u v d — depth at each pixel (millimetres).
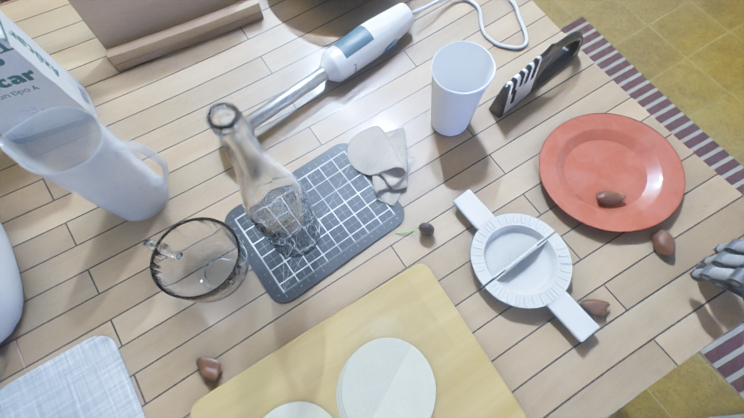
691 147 1732
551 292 622
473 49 649
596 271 657
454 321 615
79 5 731
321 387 586
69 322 636
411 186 706
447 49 648
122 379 608
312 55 798
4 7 824
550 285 627
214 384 605
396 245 671
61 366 615
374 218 683
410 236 676
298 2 839
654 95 1815
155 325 633
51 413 597
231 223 682
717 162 1709
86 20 745
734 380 1452
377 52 762
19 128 707
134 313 639
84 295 649
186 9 791
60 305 644
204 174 715
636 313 636
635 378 607
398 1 839
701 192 699
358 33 743
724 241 673
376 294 628
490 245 660
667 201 677
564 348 619
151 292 649
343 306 638
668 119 1776
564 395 599
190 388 604
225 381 606
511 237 665
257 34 813
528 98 763
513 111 754
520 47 793
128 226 684
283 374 592
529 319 632
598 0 1991
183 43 792
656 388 1445
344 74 744
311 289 647
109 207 695
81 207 695
